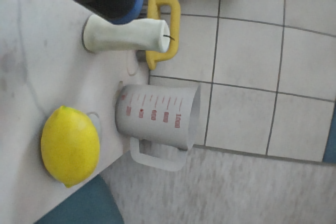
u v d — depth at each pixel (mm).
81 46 361
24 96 265
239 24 571
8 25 222
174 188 691
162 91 490
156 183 703
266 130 595
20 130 264
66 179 285
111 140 499
